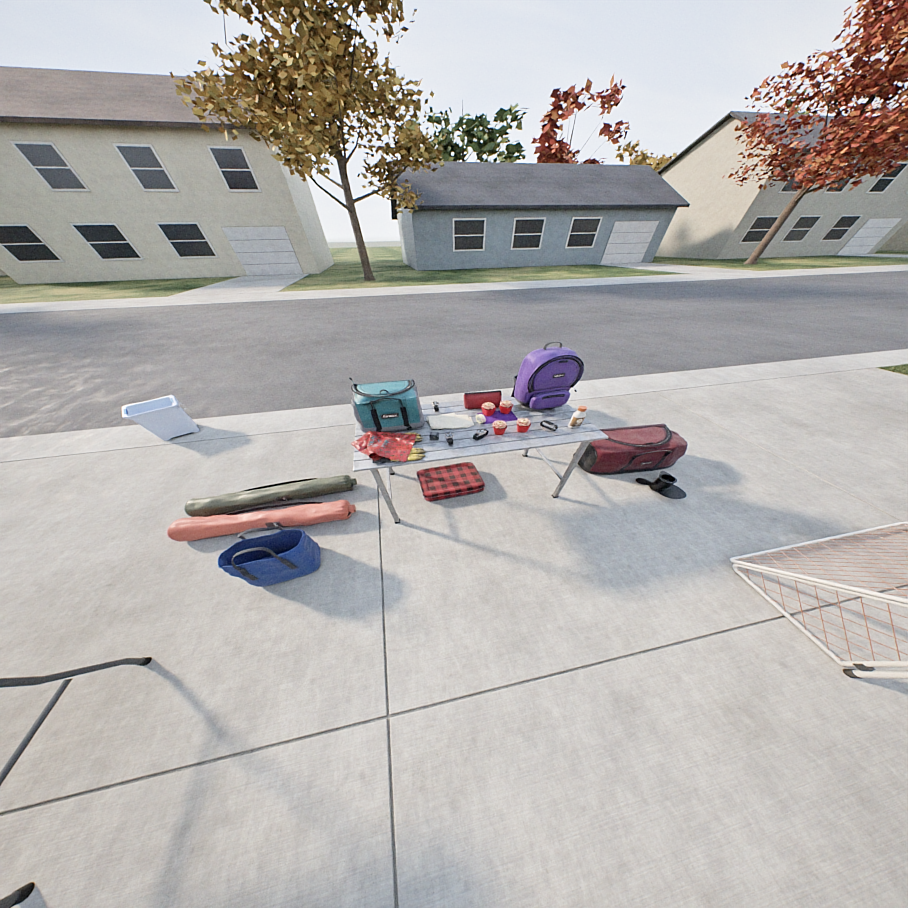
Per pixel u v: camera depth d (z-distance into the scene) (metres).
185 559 1.411
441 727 0.909
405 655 1.069
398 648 1.087
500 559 1.382
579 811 0.772
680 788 0.801
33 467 2.025
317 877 0.698
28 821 0.774
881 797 0.782
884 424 2.286
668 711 0.931
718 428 2.280
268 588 1.285
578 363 1.243
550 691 0.977
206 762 0.861
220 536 1.519
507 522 1.561
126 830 0.759
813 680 0.989
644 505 1.643
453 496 1.688
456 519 1.584
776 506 1.620
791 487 1.739
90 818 0.776
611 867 0.702
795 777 0.813
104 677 1.030
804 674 1.002
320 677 1.019
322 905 0.669
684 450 1.774
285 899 0.675
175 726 0.922
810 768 0.826
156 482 1.874
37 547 1.482
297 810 0.781
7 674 1.042
